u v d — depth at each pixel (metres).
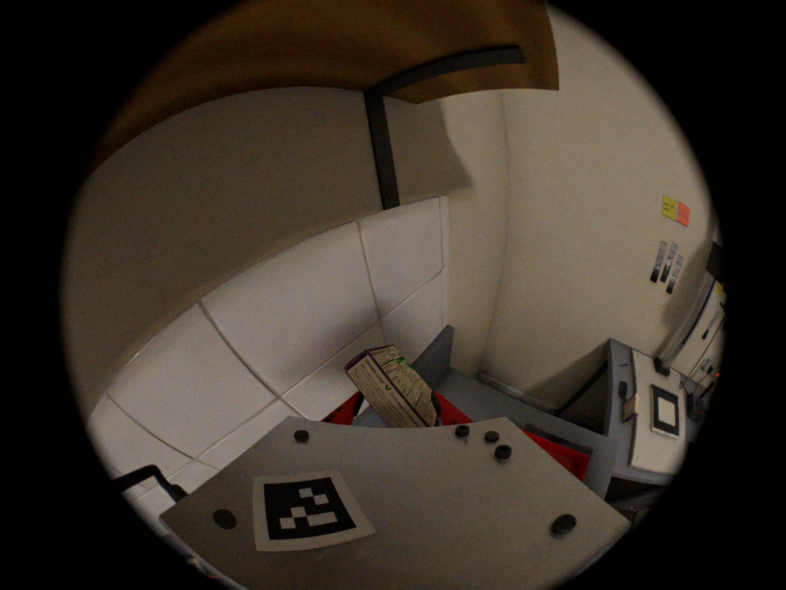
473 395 0.423
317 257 0.155
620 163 0.201
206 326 0.097
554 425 0.286
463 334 0.584
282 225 0.128
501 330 0.978
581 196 0.397
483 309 0.699
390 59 0.065
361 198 0.172
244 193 0.096
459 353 0.631
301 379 0.180
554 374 0.810
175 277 0.074
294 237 0.139
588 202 0.386
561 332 0.700
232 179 0.085
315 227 0.150
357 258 0.188
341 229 0.163
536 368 0.896
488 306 0.761
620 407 0.256
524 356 0.931
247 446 0.135
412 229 0.235
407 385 0.145
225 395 0.115
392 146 0.173
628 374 0.319
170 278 0.071
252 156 0.088
